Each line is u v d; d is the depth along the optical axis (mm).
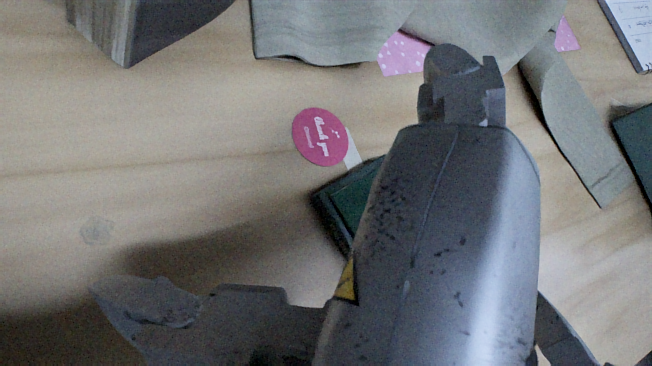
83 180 220
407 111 344
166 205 235
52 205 211
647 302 409
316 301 257
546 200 389
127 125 240
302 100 300
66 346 195
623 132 470
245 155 267
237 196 256
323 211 270
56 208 211
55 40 237
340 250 276
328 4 319
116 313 131
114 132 235
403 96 348
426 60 183
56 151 219
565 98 452
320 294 260
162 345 110
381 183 102
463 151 101
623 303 392
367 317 82
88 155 225
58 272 203
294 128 289
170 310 120
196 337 110
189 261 231
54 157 218
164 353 109
